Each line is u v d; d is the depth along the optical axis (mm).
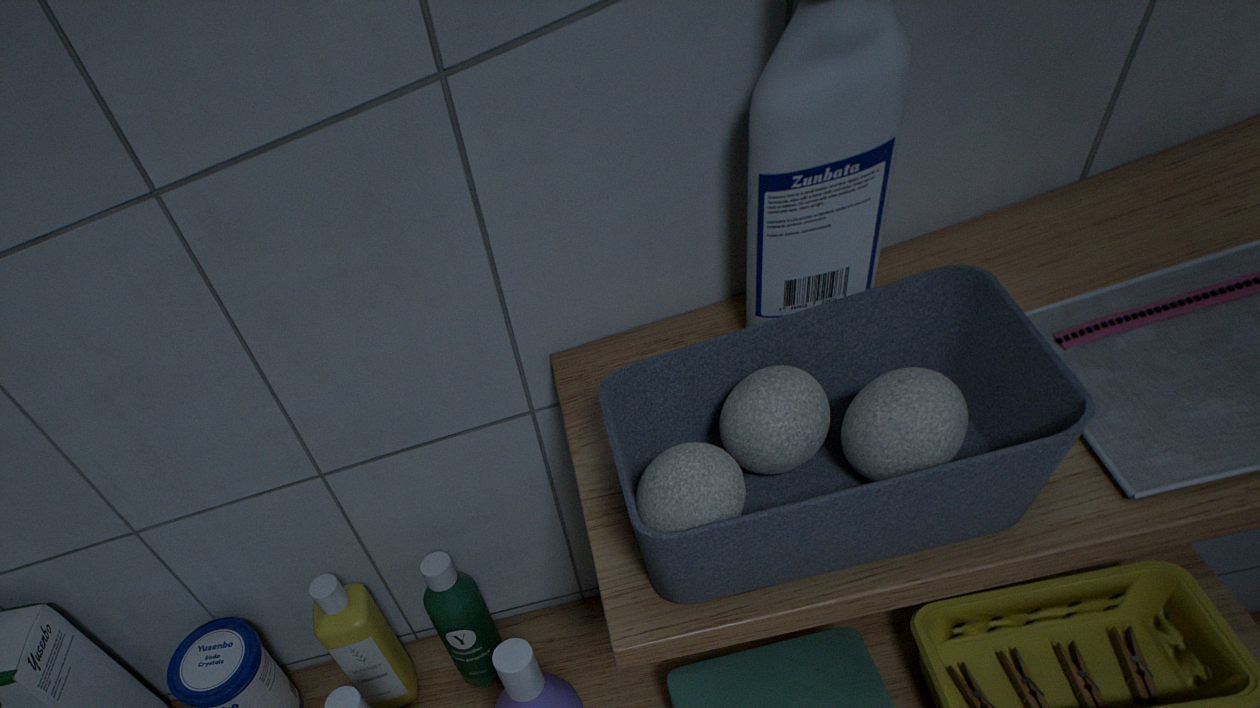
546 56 463
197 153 493
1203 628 617
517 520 777
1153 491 407
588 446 557
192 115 477
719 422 476
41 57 451
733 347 474
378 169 507
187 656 843
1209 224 490
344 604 755
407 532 781
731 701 682
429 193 520
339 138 491
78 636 828
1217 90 510
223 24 443
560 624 872
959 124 510
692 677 705
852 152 439
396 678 833
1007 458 373
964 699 691
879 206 466
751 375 458
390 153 499
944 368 479
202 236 534
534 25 451
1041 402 401
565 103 483
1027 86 497
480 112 484
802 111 426
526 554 818
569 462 719
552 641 864
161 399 637
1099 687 663
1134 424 429
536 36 455
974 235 547
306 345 606
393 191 518
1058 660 684
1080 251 510
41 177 500
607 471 539
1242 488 400
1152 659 662
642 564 489
